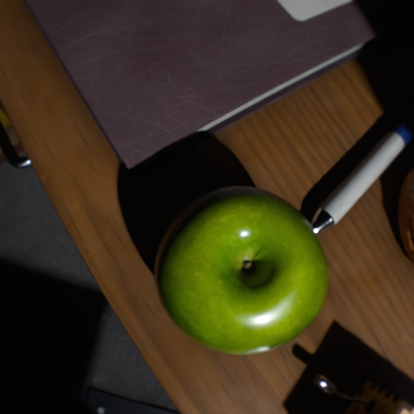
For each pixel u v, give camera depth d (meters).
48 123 0.212
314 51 0.209
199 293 0.132
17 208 1.057
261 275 0.140
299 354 0.191
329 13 0.217
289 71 0.204
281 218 0.139
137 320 0.190
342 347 0.193
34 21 0.229
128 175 0.206
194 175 0.210
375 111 0.229
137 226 0.201
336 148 0.220
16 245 1.032
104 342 0.988
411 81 0.237
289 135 0.220
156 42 0.203
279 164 0.215
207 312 0.132
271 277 0.136
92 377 0.962
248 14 0.212
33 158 0.206
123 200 0.204
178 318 0.142
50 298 1.004
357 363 0.191
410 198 0.196
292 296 0.133
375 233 0.209
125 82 0.195
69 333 0.986
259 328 0.132
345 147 0.221
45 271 1.021
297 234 0.138
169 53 0.201
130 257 0.197
